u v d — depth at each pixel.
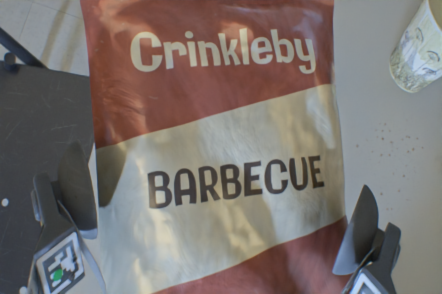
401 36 0.602
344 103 0.549
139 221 0.196
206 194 0.201
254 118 0.212
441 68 0.511
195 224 0.196
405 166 0.536
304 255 0.213
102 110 0.208
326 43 0.244
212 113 0.209
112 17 0.217
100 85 0.210
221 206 0.202
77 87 0.797
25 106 0.767
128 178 0.199
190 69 0.213
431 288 0.490
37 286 0.162
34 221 0.708
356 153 0.529
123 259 0.197
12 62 0.770
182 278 0.193
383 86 0.569
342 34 0.585
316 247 0.215
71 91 0.792
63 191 0.183
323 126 0.225
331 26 0.254
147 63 0.210
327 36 0.247
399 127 0.553
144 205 0.196
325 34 0.246
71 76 0.802
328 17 0.254
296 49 0.230
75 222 0.183
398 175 0.530
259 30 0.226
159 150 0.198
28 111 0.766
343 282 0.224
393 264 0.177
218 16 0.230
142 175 0.196
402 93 0.571
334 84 0.242
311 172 0.217
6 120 0.753
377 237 0.193
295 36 0.233
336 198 0.227
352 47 0.581
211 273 0.193
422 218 0.517
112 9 0.219
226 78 0.215
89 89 0.800
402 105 0.565
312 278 0.217
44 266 0.158
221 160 0.207
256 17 0.230
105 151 0.205
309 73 0.227
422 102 0.572
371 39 0.591
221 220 0.199
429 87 0.582
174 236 0.193
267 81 0.221
